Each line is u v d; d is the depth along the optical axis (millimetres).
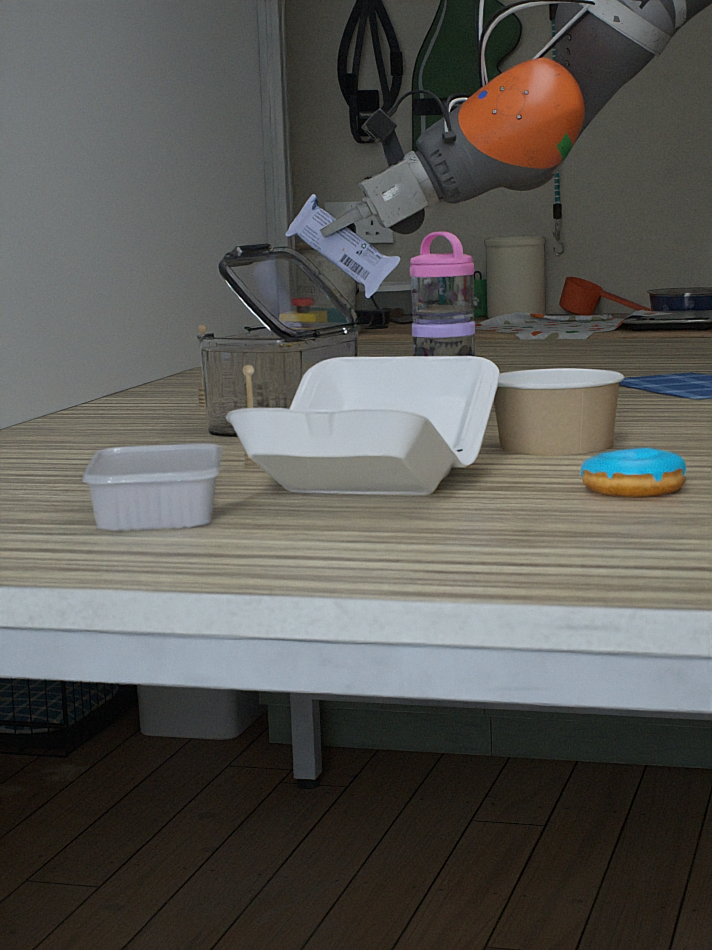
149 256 2709
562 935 2701
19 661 1403
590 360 2795
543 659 1281
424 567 1396
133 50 2641
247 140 3119
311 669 1334
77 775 3506
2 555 1499
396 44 3621
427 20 3644
